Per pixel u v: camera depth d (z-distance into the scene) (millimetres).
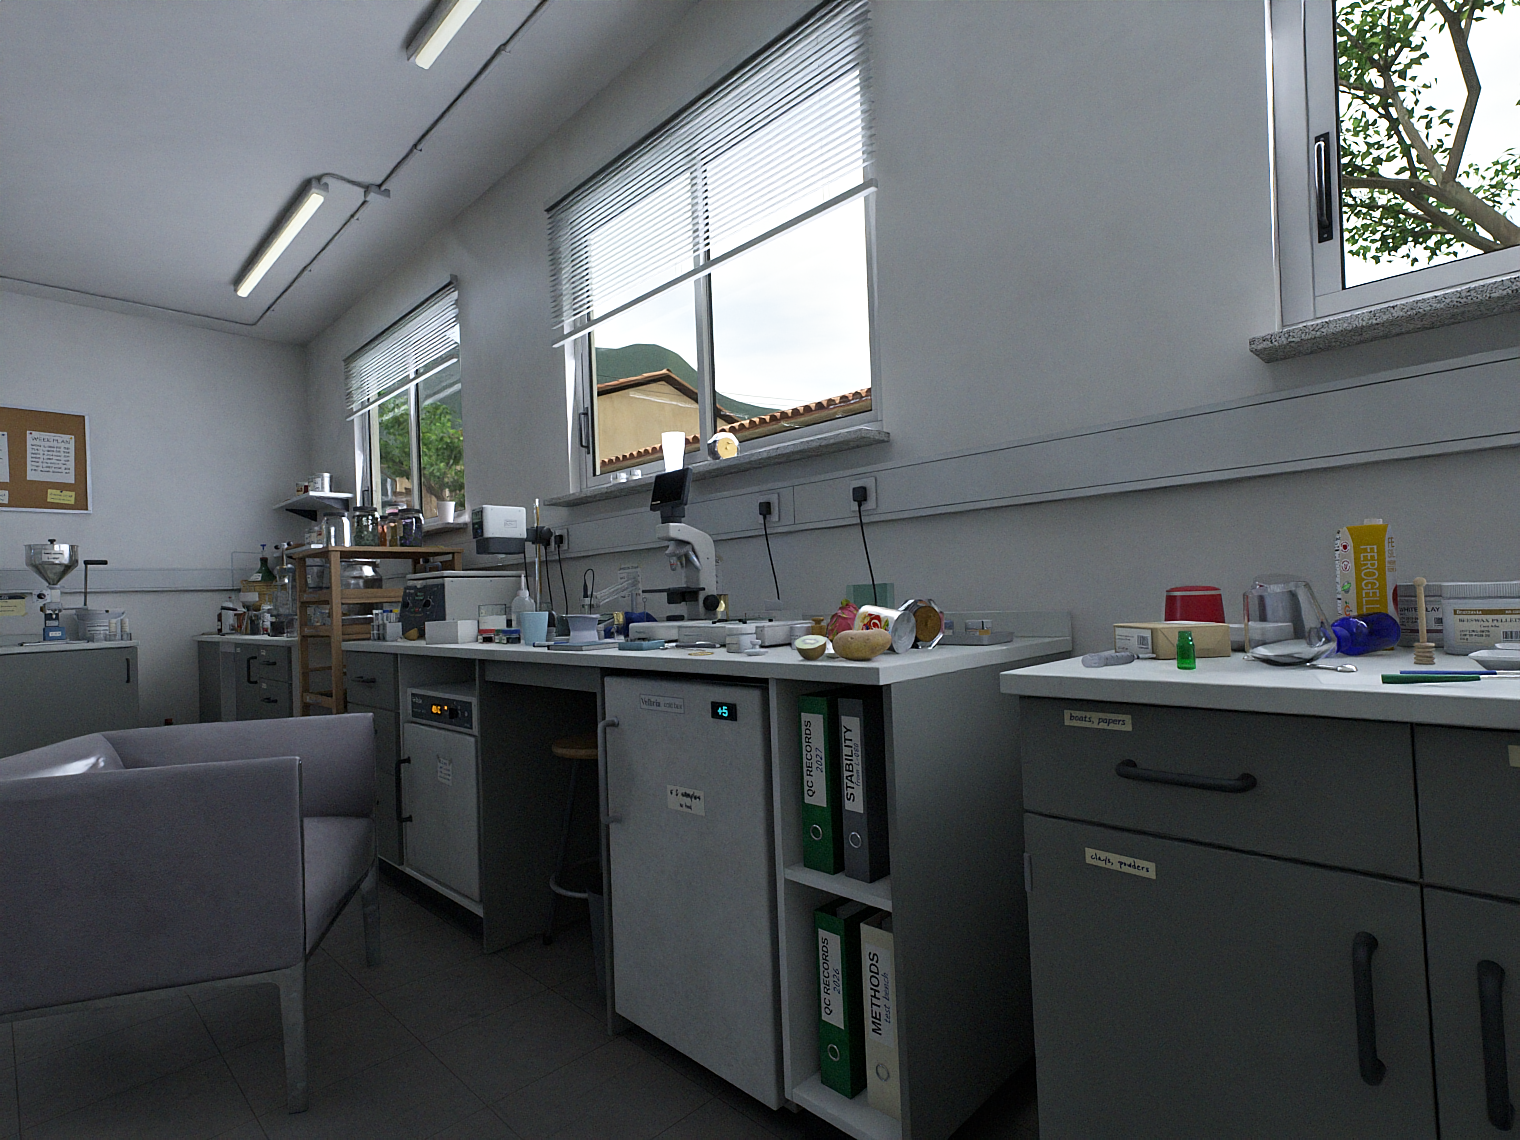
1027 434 1813
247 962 1560
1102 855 1003
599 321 2977
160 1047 1858
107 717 4367
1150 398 1623
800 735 1412
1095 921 1011
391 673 2712
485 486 3783
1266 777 875
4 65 2812
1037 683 1029
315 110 3093
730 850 1508
